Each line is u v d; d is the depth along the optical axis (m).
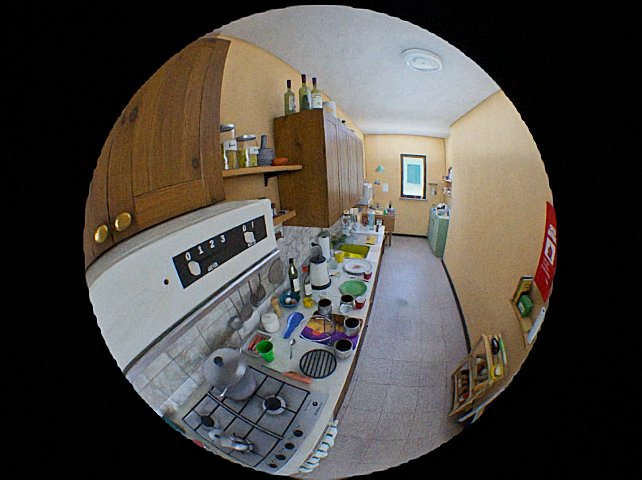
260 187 0.998
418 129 3.094
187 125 0.261
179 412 0.338
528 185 0.587
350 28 0.475
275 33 0.501
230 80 0.591
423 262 3.368
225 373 0.507
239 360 0.583
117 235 0.161
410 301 2.378
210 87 0.268
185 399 0.437
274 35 0.524
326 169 0.993
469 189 1.933
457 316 1.888
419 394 1.082
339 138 1.169
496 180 1.155
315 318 1.082
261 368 0.744
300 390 0.633
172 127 0.228
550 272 0.256
